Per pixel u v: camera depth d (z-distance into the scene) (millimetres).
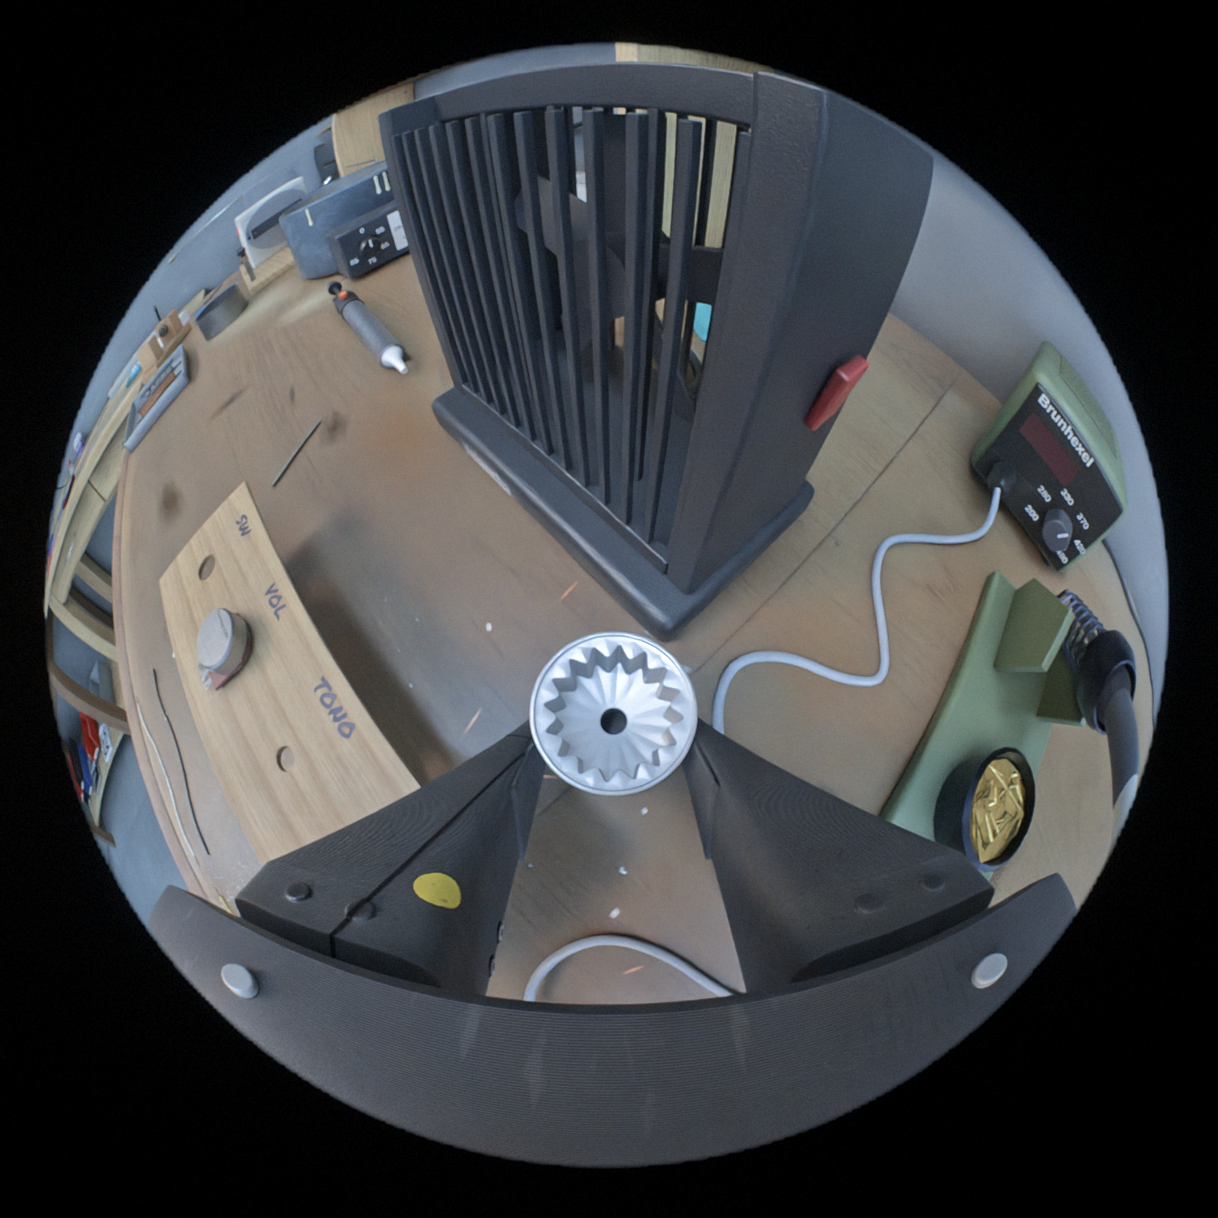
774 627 182
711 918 141
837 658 177
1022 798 119
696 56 82
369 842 64
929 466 216
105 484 516
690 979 131
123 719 781
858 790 156
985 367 242
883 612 180
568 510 181
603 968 134
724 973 131
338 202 242
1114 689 72
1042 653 122
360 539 202
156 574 200
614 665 147
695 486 113
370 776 120
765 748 164
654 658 129
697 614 178
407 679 176
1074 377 133
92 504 492
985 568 192
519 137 57
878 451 219
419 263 135
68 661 679
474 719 170
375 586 192
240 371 275
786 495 165
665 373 91
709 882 146
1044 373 126
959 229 159
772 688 173
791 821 72
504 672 177
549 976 132
